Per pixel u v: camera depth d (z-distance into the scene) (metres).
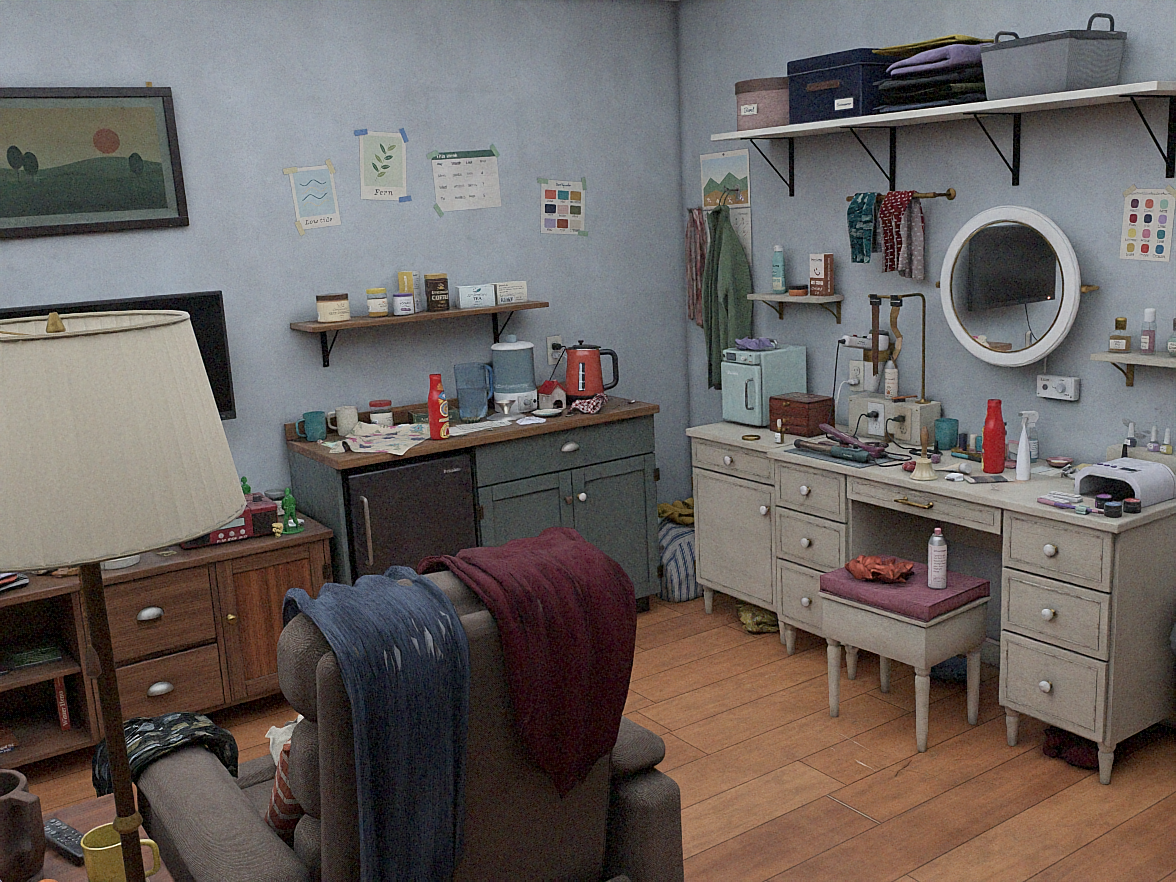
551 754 1.919
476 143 4.349
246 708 3.903
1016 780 3.176
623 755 2.154
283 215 3.969
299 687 1.746
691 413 5.125
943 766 3.273
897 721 3.564
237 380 3.960
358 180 4.105
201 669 3.595
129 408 1.230
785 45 4.307
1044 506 3.110
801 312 4.458
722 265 4.579
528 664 1.812
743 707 3.717
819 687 3.838
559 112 4.535
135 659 3.492
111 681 1.402
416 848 1.786
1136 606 3.051
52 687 3.727
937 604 3.272
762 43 4.404
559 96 4.525
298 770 1.817
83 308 3.540
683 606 4.668
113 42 3.588
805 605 3.913
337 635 1.671
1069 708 3.140
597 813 2.101
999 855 2.826
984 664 3.955
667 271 4.952
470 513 4.002
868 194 3.957
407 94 4.164
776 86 4.043
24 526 1.186
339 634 1.681
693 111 4.795
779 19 4.311
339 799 1.747
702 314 4.735
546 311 4.632
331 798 1.748
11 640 3.637
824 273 4.207
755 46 4.437
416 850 1.787
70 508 1.196
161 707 3.540
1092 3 3.296
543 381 4.672
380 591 1.806
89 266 3.640
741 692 3.830
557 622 1.849
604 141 4.674
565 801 2.037
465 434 3.988
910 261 3.895
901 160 3.945
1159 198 3.223
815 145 4.261
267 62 3.865
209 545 3.654
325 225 4.058
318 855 1.859
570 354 4.468
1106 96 3.027
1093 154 3.365
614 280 4.801
